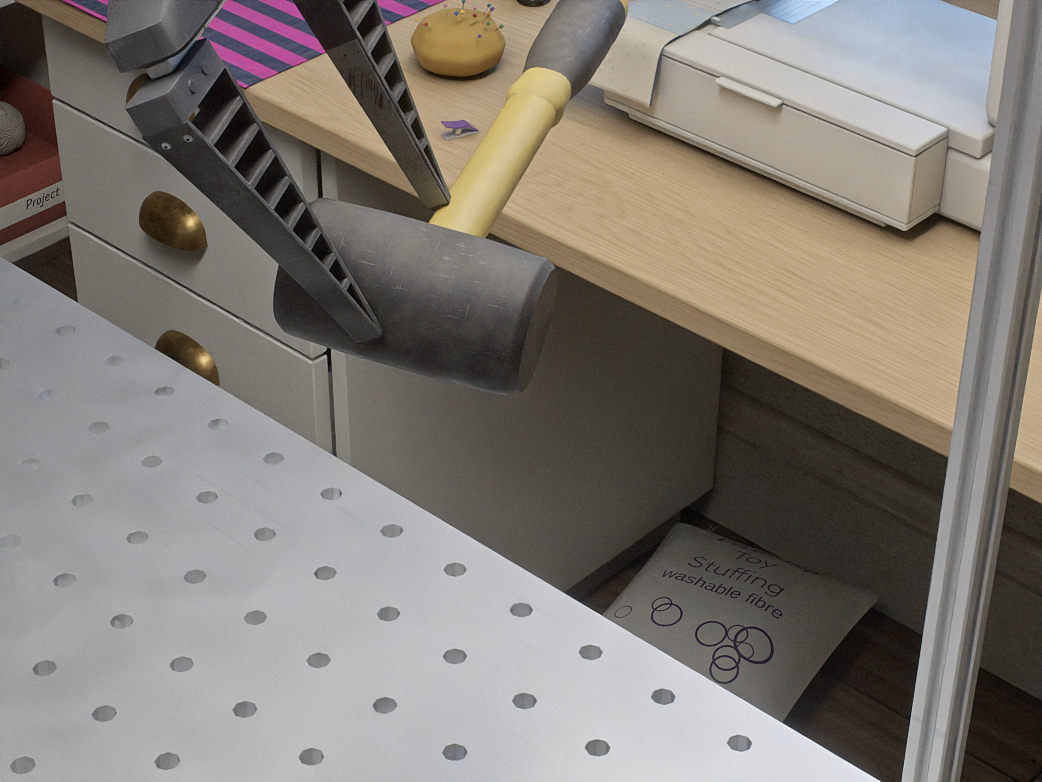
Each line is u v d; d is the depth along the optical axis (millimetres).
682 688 1157
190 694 1152
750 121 1567
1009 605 2199
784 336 1427
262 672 1166
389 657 1176
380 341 844
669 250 1513
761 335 1430
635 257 1506
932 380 1386
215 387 1381
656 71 1601
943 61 1578
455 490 2063
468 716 1139
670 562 2245
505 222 1560
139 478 1304
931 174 1505
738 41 1603
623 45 1614
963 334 1429
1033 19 791
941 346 1418
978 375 878
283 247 803
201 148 763
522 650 1181
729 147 1592
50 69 1962
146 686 1157
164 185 1912
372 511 1279
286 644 1184
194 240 1895
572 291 2074
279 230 795
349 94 1701
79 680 1160
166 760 1120
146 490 1295
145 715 1139
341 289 820
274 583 1226
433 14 1731
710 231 1534
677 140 1642
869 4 1655
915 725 989
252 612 1207
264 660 1174
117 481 1302
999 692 2234
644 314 2183
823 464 2306
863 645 2292
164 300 1994
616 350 2171
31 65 3021
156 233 1909
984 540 919
